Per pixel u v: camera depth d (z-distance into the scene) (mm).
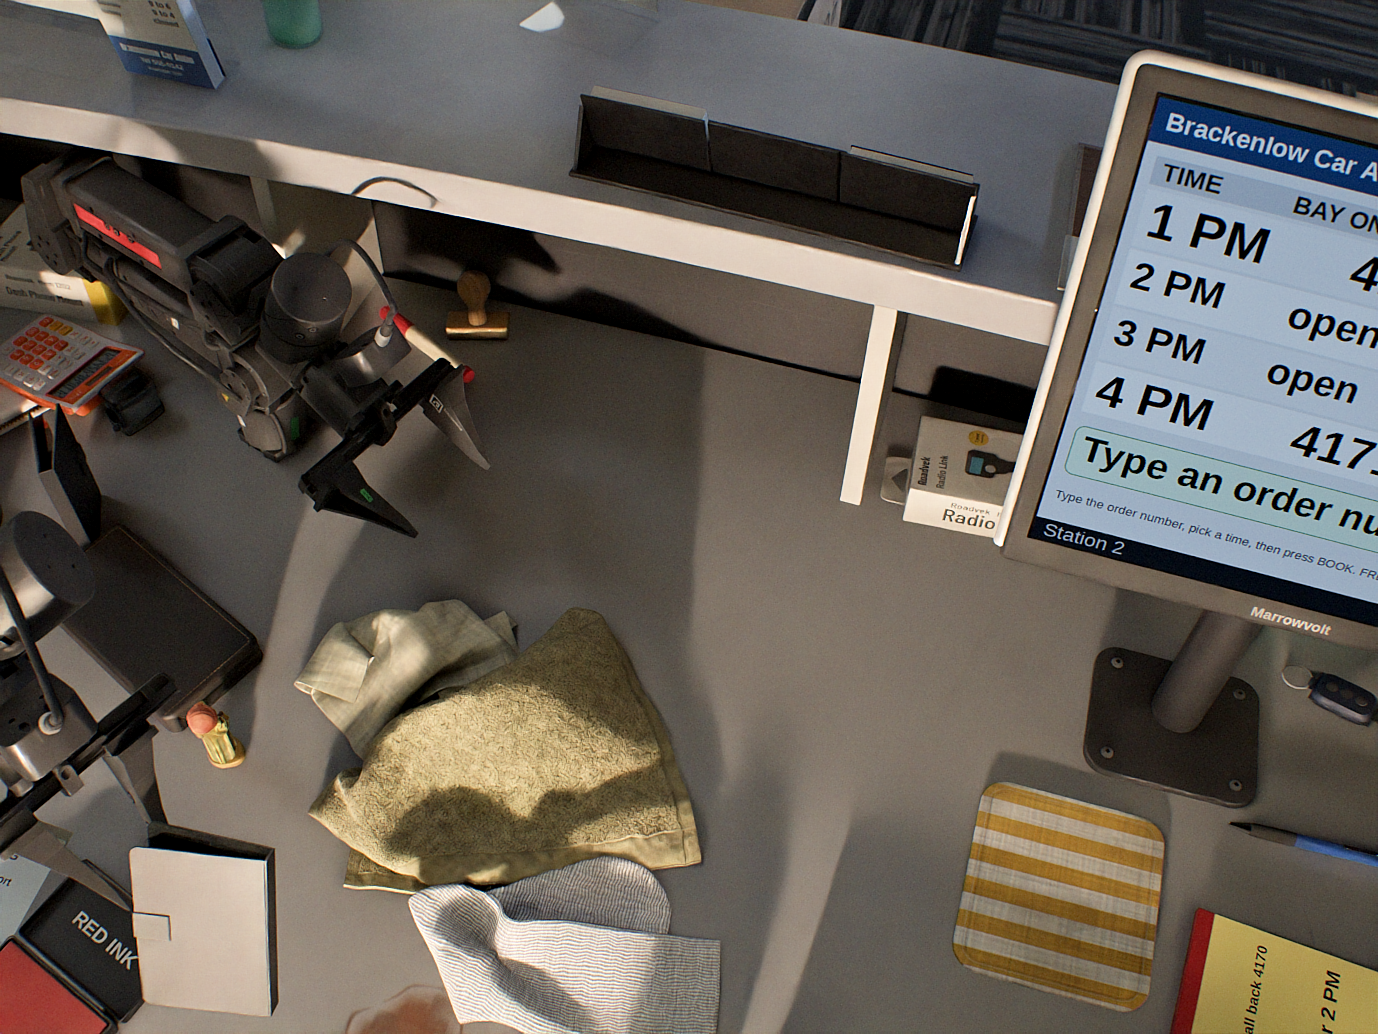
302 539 1088
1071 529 756
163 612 1003
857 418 1040
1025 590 1060
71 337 1204
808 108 1020
